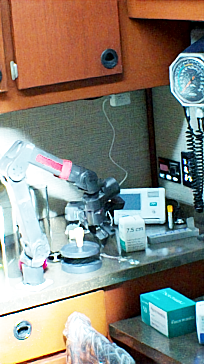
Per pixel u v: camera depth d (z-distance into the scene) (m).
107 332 3.189
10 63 3.089
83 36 3.180
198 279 3.342
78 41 3.174
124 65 3.297
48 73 3.137
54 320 3.058
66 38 3.150
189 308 3.035
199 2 2.923
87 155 3.645
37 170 3.551
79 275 3.124
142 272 3.184
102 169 3.686
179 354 2.899
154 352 2.961
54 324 3.061
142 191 3.610
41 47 3.111
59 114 3.562
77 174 3.046
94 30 3.197
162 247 3.334
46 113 3.535
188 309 3.034
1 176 2.966
